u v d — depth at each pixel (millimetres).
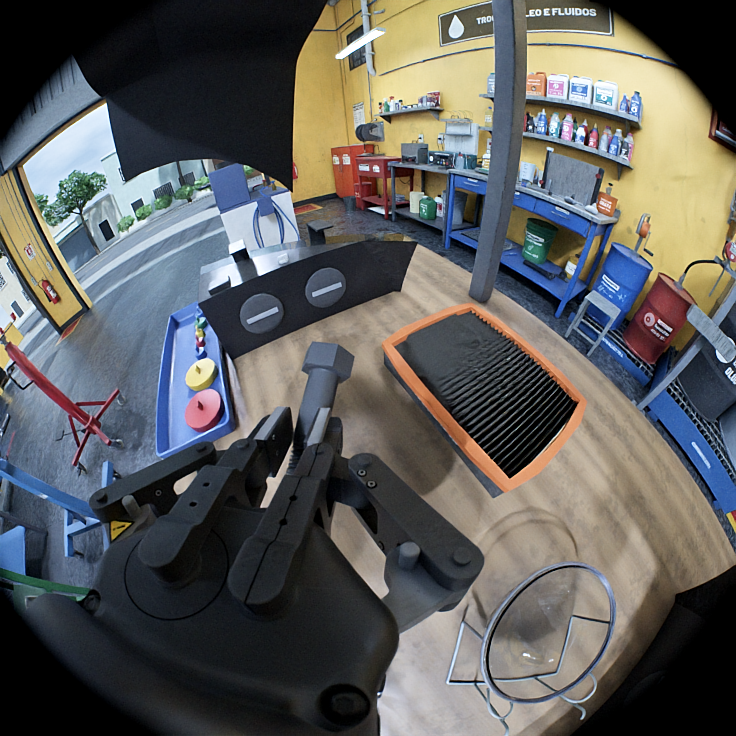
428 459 306
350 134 3614
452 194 1999
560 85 731
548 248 1759
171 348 481
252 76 266
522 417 256
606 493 227
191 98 237
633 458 245
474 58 1128
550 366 275
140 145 247
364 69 2224
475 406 267
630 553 157
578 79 581
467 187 1802
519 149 268
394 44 1542
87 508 601
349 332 473
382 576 216
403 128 2581
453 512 257
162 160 312
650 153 588
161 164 317
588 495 233
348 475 85
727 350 361
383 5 1018
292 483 67
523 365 307
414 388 273
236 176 1150
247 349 454
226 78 241
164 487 66
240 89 280
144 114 198
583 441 286
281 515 55
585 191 1116
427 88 1823
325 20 1563
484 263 447
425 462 303
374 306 522
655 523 166
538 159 1479
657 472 215
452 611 179
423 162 2351
